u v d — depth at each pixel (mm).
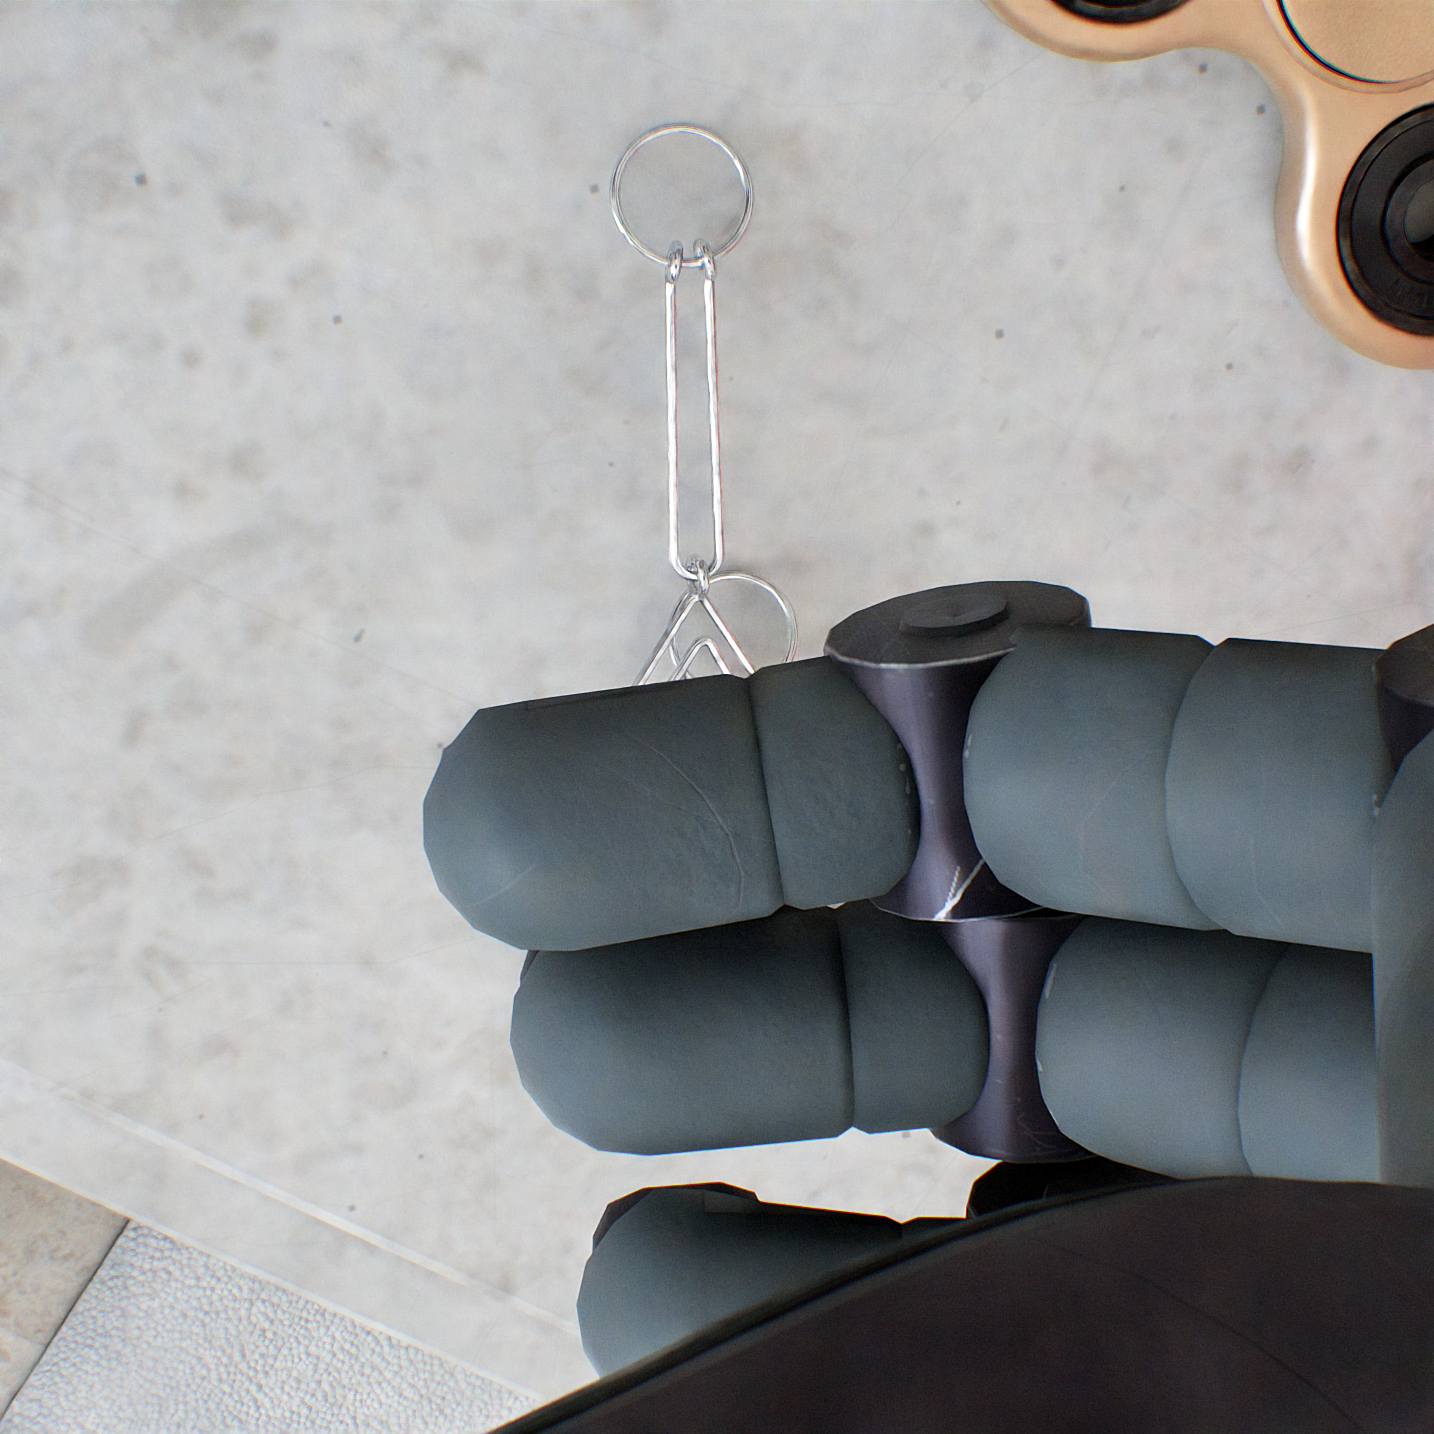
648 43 282
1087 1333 83
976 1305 84
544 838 164
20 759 294
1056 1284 84
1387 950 128
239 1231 343
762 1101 177
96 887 301
